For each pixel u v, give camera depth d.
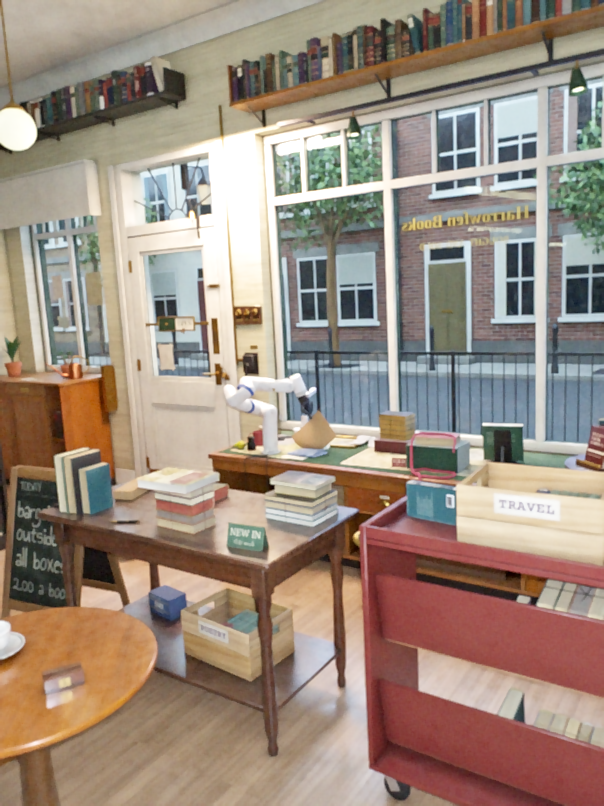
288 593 3.692
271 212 4.796
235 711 2.667
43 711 1.495
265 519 2.634
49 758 1.725
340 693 2.750
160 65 4.802
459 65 3.792
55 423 5.701
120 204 5.483
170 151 5.087
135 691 1.567
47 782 1.714
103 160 5.504
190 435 5.483
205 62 4.771
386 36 3.806
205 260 5.075
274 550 2.310
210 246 5.025
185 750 2.452
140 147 5.252
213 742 2.488
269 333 4.906
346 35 3.935
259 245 4.767
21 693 1.569
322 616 3.410
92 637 1.815
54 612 1.974
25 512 3.315
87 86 5.198
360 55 3.898
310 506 2.514
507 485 2.054
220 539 2.442
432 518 2.136
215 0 4.378
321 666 2.633
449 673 2.851
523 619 1.833
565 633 1.777
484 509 1.832
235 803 2.183
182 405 5.468
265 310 4.853
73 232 6.022
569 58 3.353
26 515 3.311
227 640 2.598
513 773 1.954
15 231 6.311
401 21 3.748
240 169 4.752
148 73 4.820
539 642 1.830
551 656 1.824
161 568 4.128
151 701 2.763
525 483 2.023
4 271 6.425
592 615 1.736
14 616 1.962
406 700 2.092
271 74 4.258
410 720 2.111
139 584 3.911
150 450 5.762
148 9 4.461
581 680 1.798
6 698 1.552
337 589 2.719
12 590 3.323
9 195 6.081
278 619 2.658
